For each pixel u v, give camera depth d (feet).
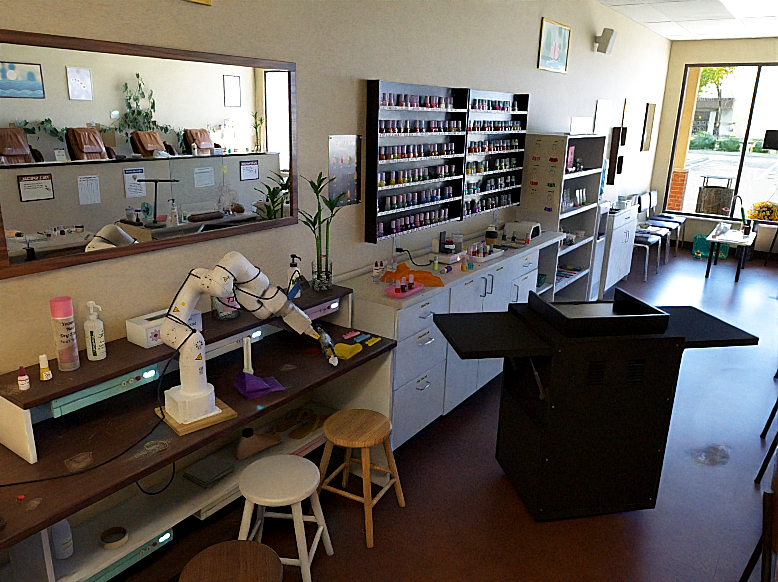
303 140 8.761
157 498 7.429
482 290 11.503
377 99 9.660
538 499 8.550
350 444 8.015
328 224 8.663
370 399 9.262
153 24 6.542
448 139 12.113
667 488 9.709
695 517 9.021
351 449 9.097
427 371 10.299
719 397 12.953
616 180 22.024
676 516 9.031
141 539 6.722
